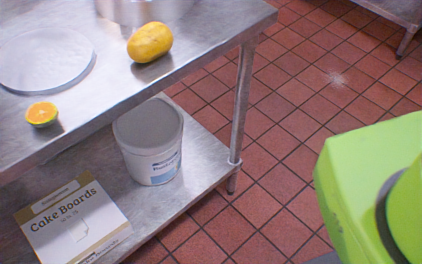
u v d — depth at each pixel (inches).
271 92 80.65
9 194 54.02
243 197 64.87
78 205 50.03
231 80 82.62
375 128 24.04
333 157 22.62
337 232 22.21
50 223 48.41
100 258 48.48
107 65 32.55
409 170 18.67
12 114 28.99
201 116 76.09
